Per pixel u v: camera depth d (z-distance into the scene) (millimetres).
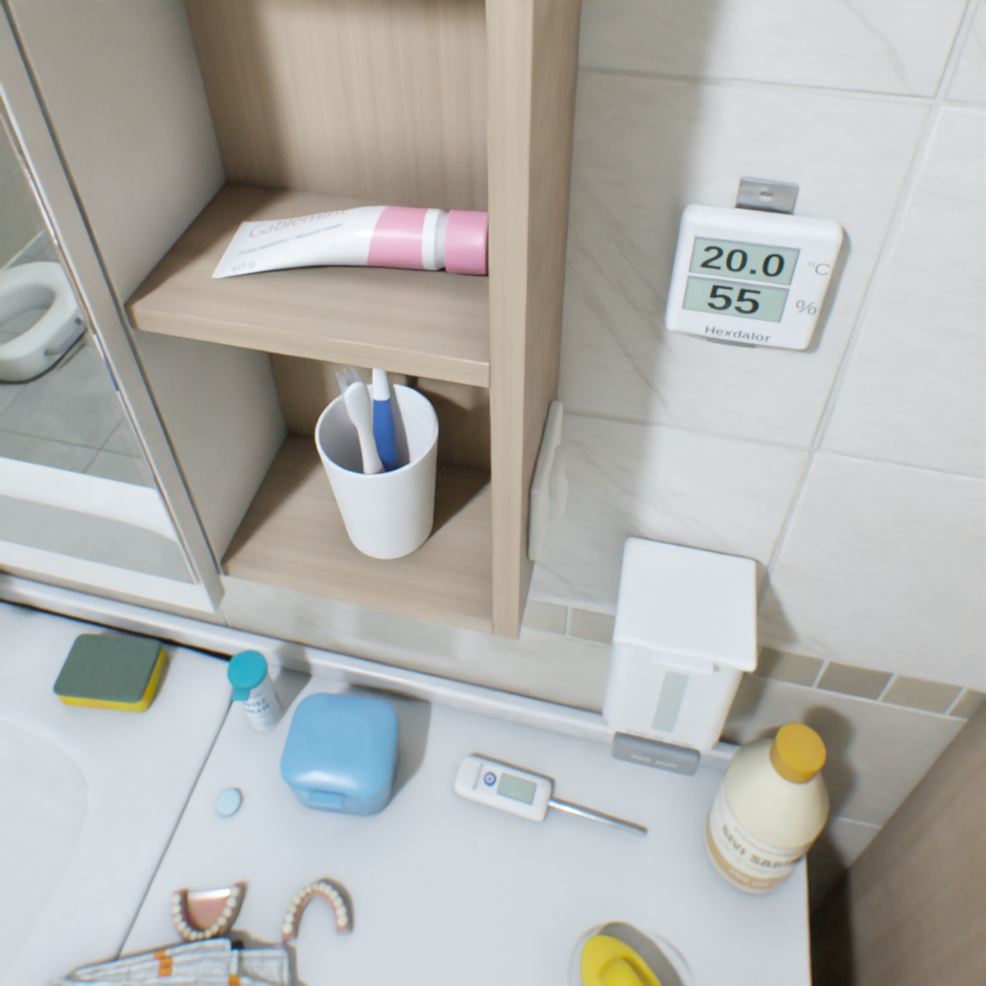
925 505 563
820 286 450
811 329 470
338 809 798
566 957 721
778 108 416
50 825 919
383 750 785
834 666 706
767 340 481
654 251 486
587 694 835
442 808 812
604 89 431
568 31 371
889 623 652
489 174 323
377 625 845
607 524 656
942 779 739
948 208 428
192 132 464
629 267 497
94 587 945
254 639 908
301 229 439
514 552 478
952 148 408
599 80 429
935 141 408
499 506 454
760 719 788
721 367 529
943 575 603
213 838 794
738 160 438
